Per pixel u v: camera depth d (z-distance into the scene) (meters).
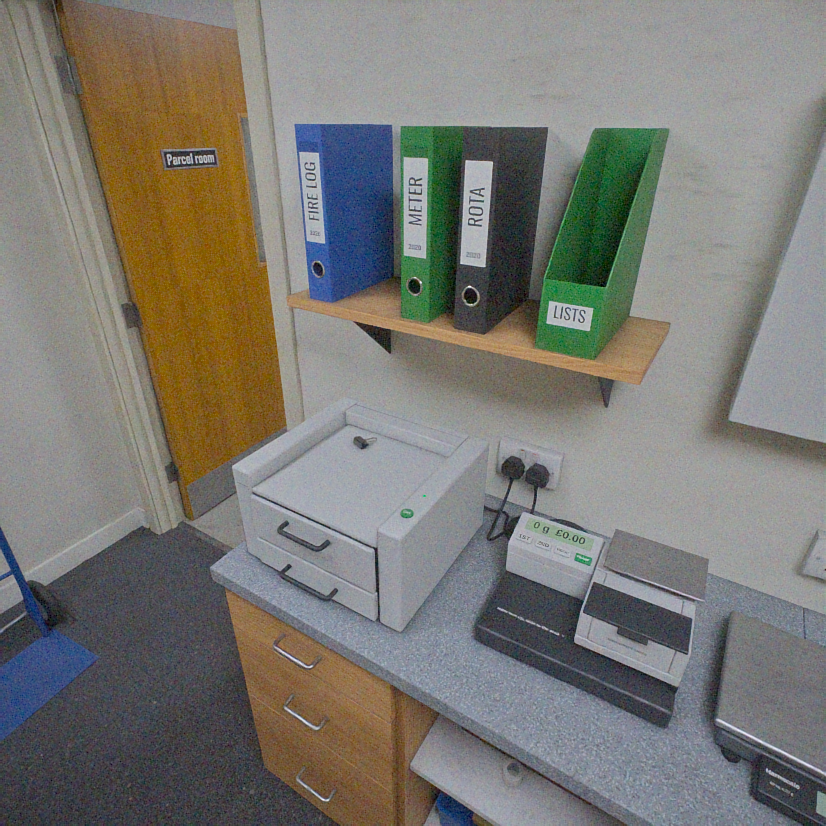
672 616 0.854
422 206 0.862
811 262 0.748
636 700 0.837
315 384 1.536
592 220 0.943
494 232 0.827
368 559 0.921
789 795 0.733
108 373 2.123
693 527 1.109
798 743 0.769
